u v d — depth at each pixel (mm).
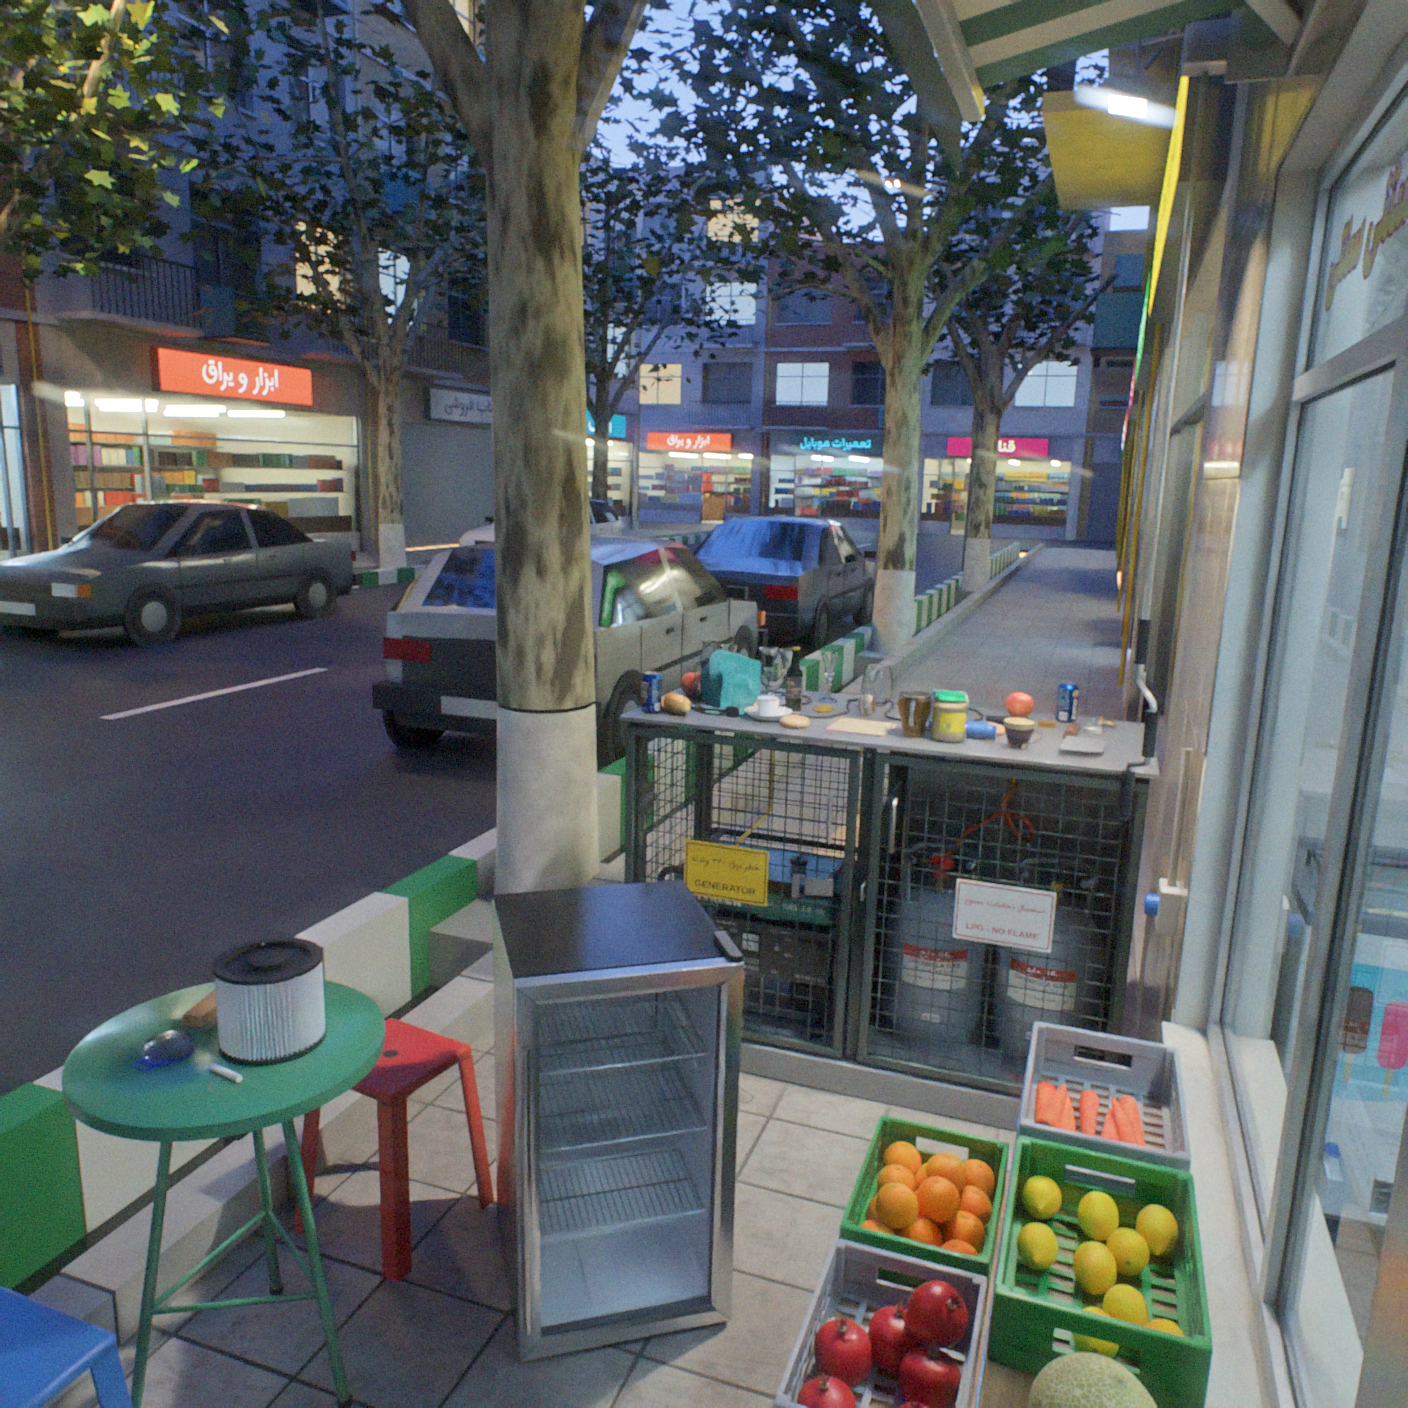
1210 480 2950
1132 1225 1630
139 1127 1776
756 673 3461
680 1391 2170
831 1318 1776
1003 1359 1367
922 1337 1630
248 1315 2334
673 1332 2320
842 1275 1814
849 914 3129
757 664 3471
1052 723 3251
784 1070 3284
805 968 3350
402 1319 2333
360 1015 2149
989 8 1895
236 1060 1957
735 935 3411
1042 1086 1942
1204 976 2491
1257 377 2238
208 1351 2235
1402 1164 497
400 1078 2467
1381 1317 505
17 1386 1621
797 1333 2326
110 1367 1721
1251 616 2323
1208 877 2449
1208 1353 1275
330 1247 2544
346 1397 2108
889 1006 3324
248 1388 2149
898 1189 1908
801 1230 2647
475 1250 2546
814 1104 3182
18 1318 1748
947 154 2146
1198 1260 1421
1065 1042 2026
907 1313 1656
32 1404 1598
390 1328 2308
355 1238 2576
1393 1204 505
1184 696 3076
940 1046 3280
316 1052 2009
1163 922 2636
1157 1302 1483
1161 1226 1554
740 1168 2880
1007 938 2976
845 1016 3498
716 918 3281
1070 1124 1828
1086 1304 1475
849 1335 1640
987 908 2979
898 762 2993
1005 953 3185
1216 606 2457
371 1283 2435
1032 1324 1345
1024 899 2940
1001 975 3210
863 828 3092
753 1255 2557
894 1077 3166
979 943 3232
